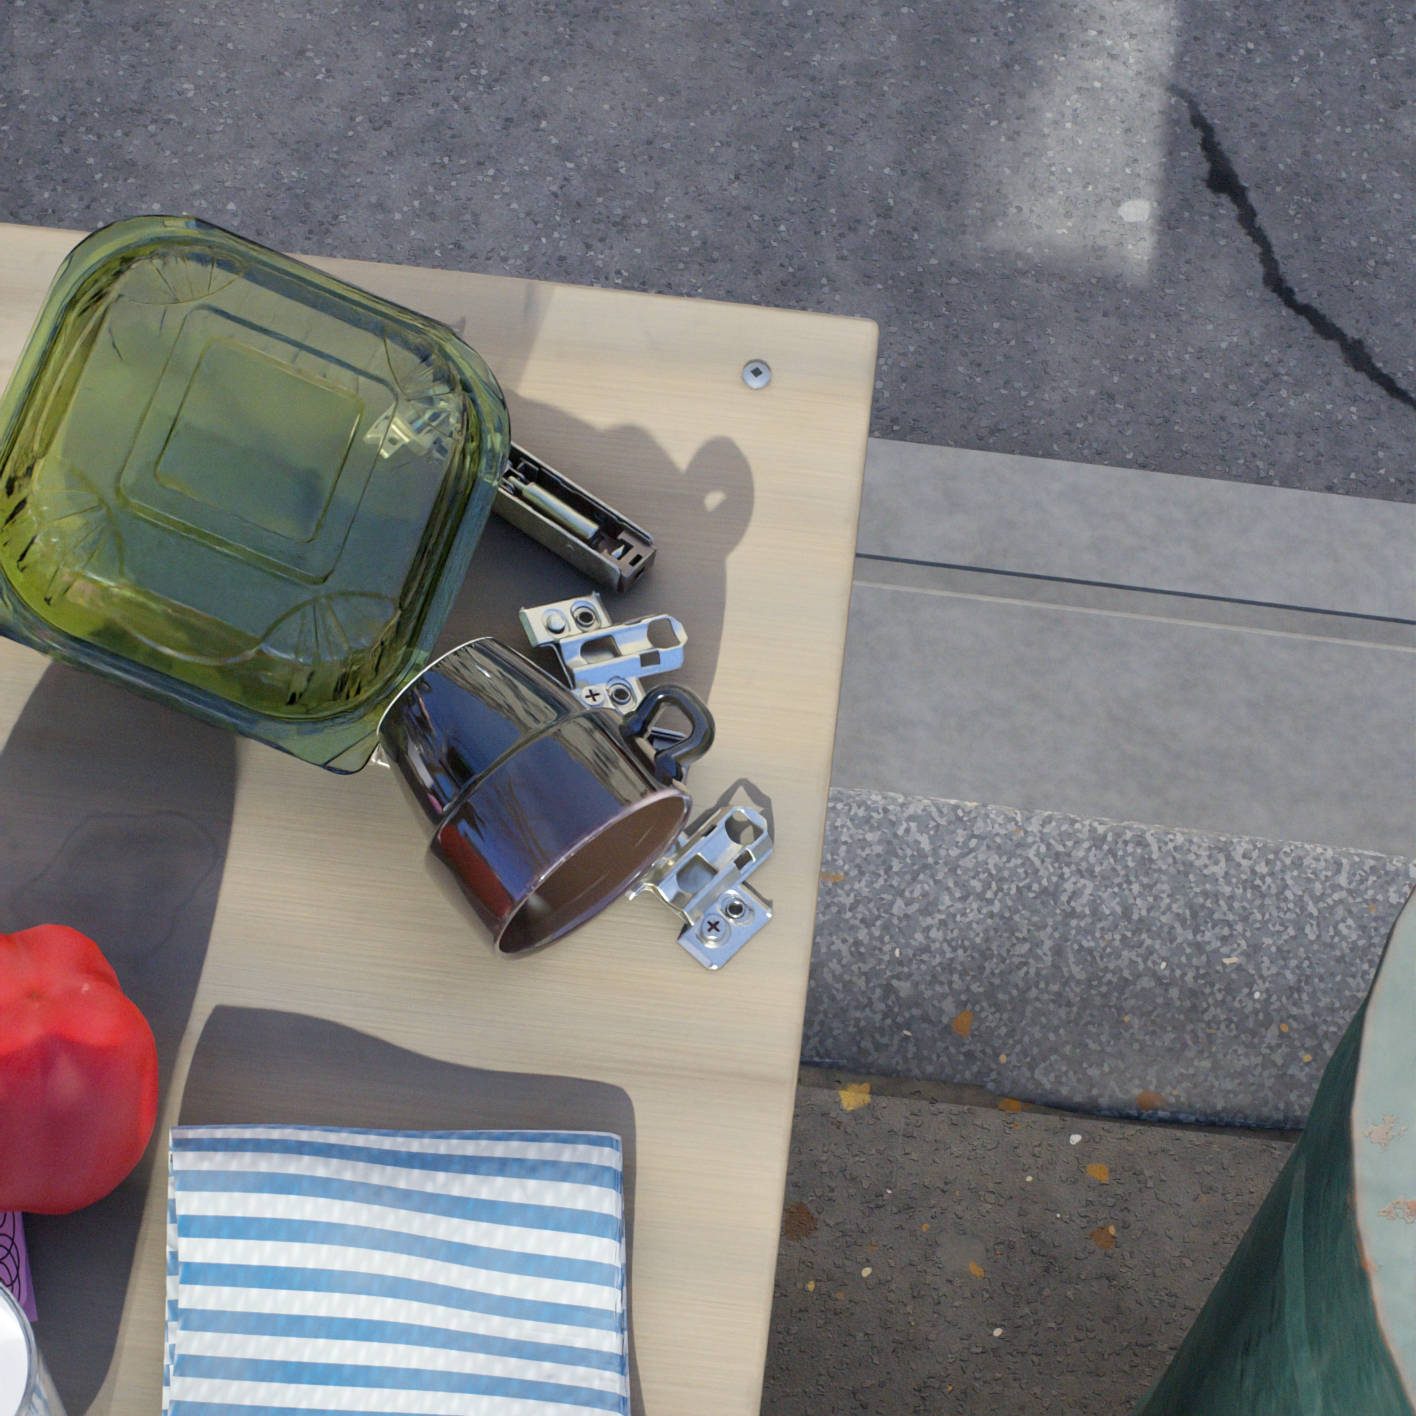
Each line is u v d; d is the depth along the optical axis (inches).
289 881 43.86
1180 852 83.34
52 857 43.89
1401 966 44.89
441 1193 41.19
